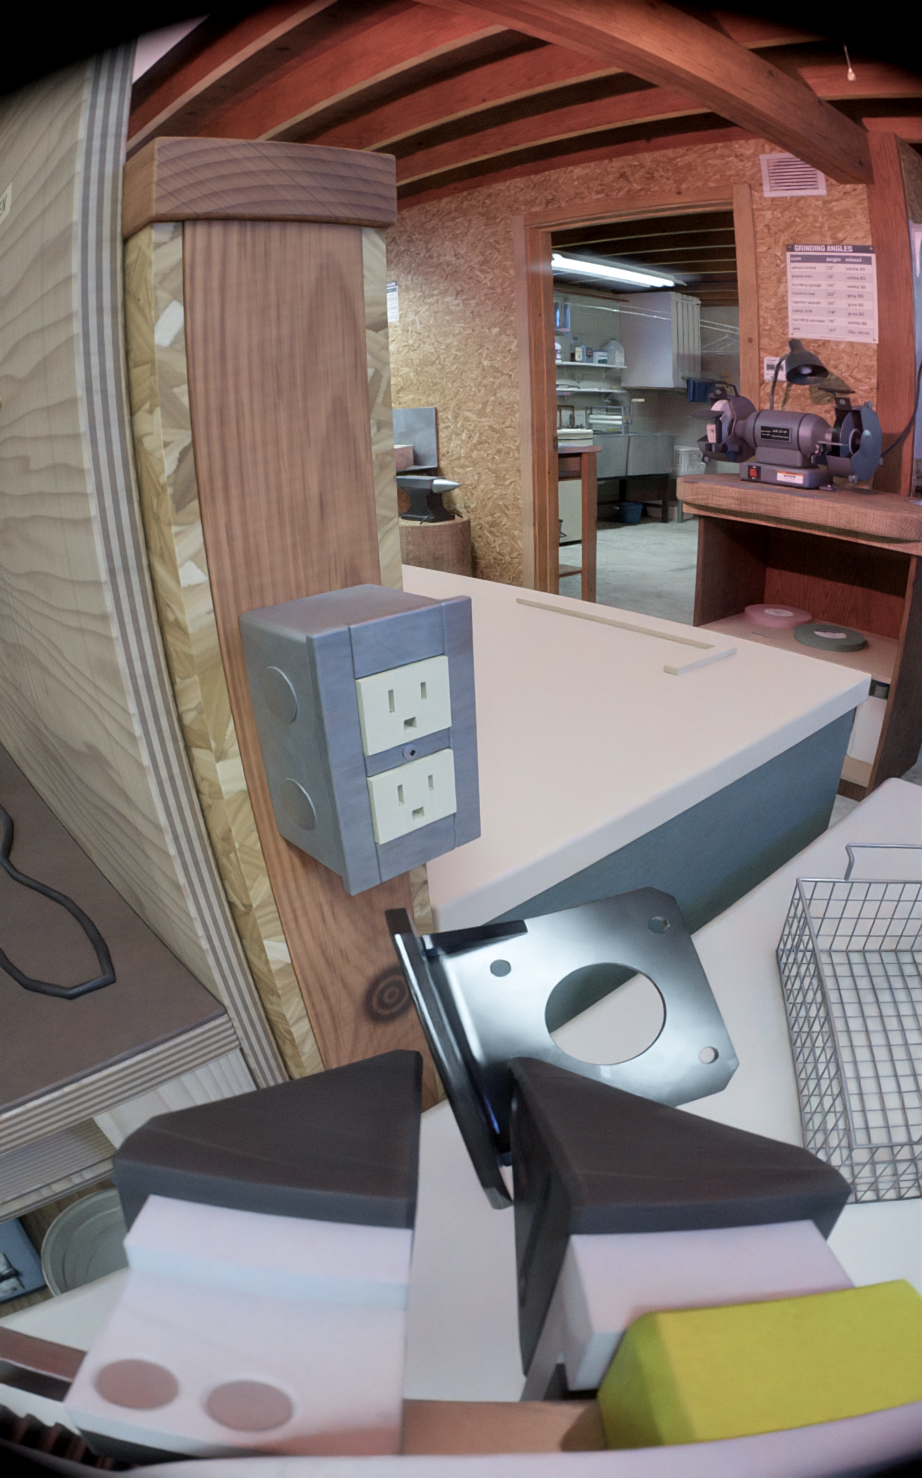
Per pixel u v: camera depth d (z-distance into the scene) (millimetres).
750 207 1838
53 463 253
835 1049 352
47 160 178
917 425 1936
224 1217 56
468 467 3312
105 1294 280
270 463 250
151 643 271
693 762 546
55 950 397
